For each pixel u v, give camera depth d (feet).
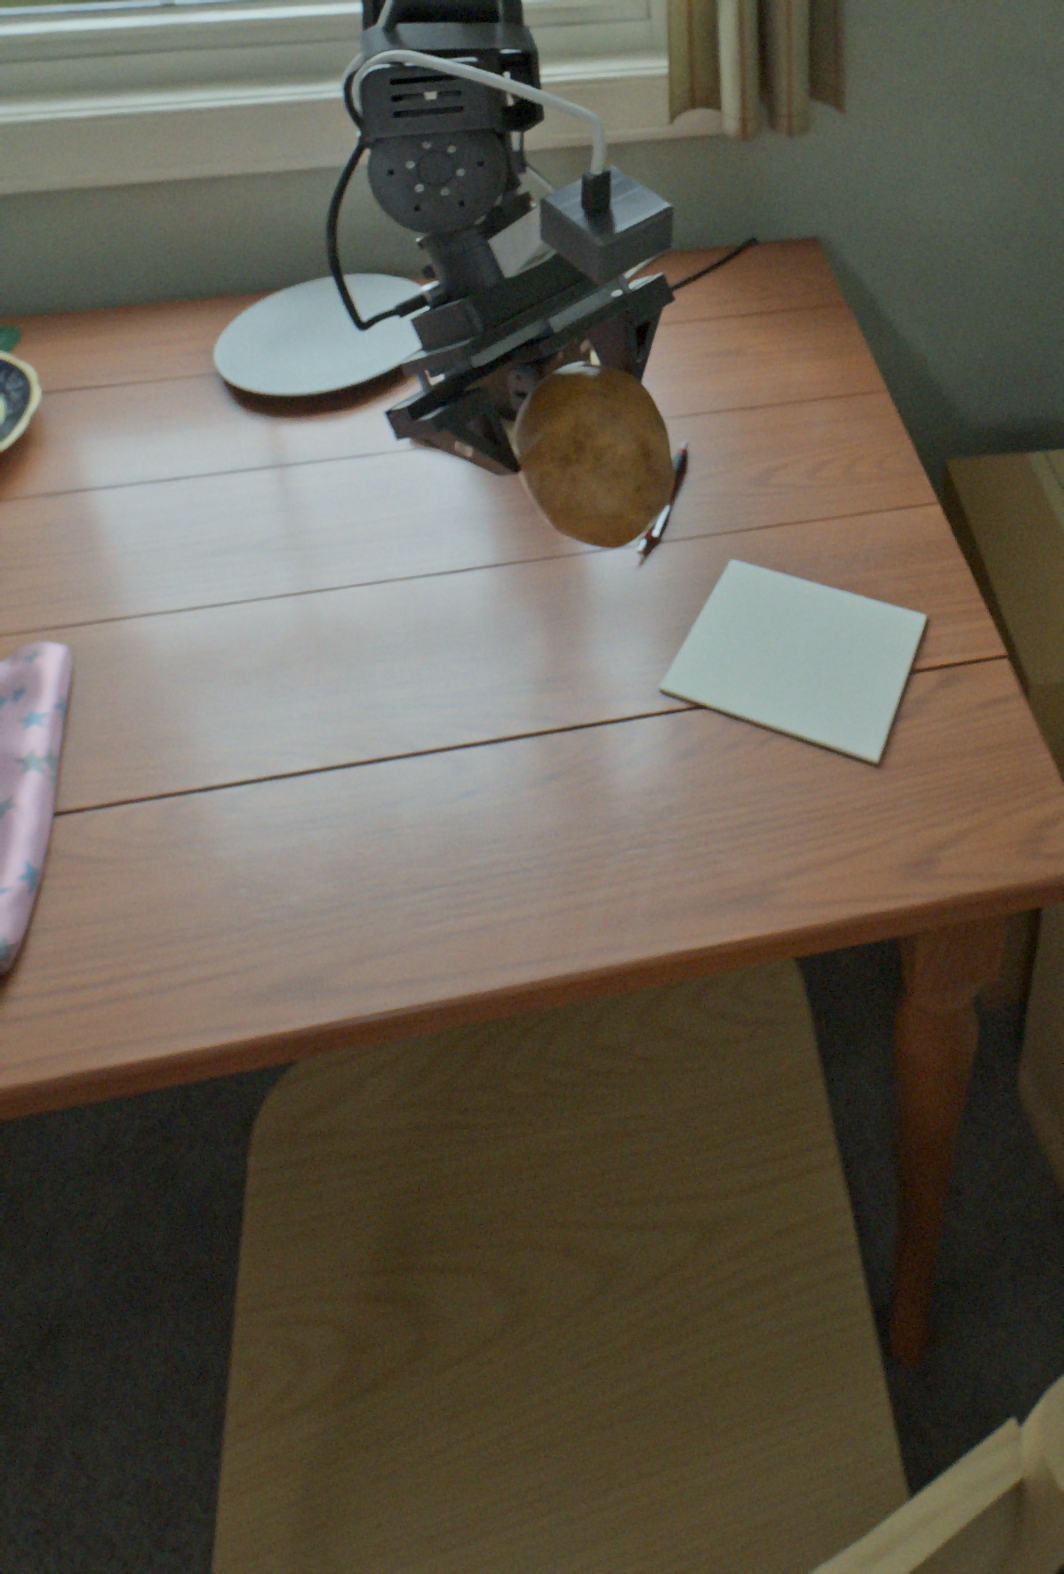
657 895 2.171
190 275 4.413
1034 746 2.450
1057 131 4.861
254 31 4.306
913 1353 3.299
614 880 2.198
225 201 4.317
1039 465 4.630
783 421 3.474
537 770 2.413
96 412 3.556
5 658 2.698
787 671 2.621
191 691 2.606
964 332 5.210
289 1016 1.988
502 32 1.763
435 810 2.334
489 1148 2.627
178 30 4.203
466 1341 2.330
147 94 4.192
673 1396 2.253
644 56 4.511
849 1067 4.040
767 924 2.119
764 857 2.235
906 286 5.047
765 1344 2.320
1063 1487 1.087
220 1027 1.974
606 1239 2.475
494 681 2.621
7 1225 3.670
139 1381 3.337
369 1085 2.745
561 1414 2.233
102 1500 3.125
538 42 4.507
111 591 2.884
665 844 2.262
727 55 3.903
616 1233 2.484
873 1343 2.321
